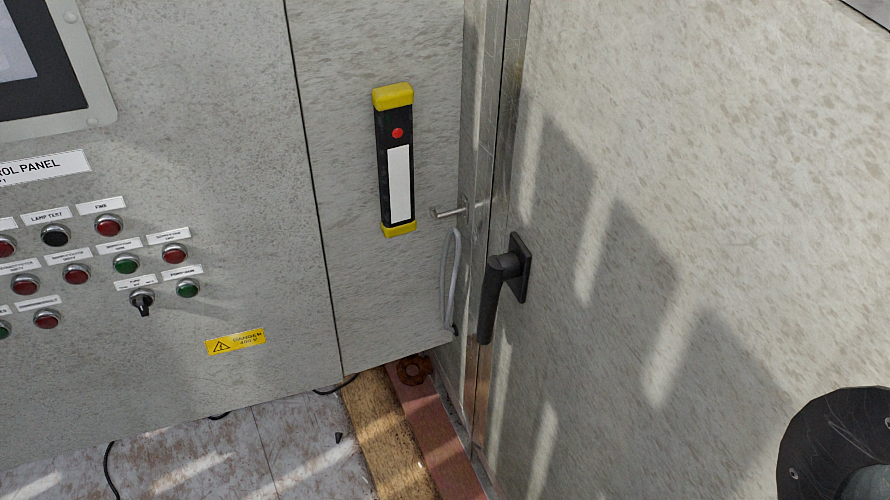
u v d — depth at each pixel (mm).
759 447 501
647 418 641
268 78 727
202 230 839
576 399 779
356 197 897
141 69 680
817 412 429
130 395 1005
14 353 883
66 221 772
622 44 520
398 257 1006
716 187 467
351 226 928
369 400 1434
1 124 667
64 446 1039
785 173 408
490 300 826
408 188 882
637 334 616
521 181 754
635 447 679
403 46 774
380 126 804
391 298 1062
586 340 714
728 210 462
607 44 537
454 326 1156
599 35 544
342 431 1401
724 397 524
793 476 463
